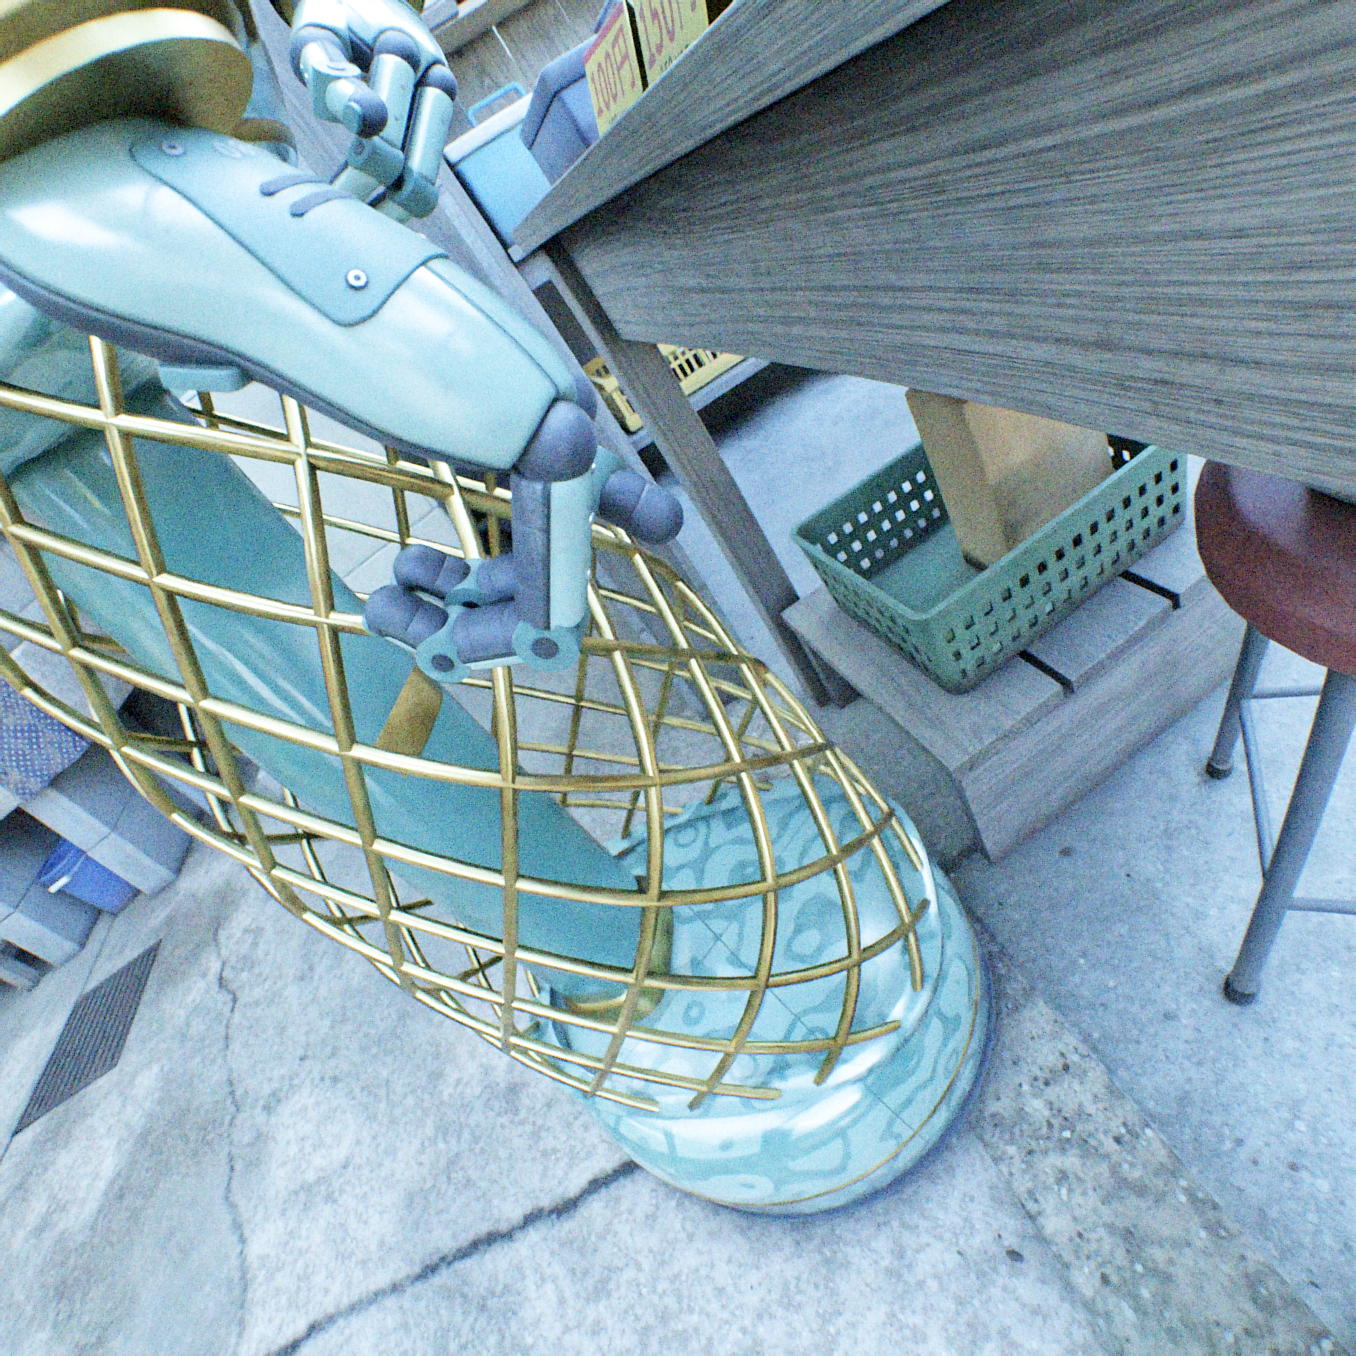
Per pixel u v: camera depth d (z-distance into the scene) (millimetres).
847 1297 476
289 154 261
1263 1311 363
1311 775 335
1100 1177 450
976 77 144
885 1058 442
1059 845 660
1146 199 129
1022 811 653
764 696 435
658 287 475
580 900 328
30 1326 867
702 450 770
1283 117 99
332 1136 859
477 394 101
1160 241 132
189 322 86
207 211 80
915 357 255
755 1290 510
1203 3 98
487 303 105
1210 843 574
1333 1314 347
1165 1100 462
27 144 72
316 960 1175
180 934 1531
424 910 1123
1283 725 605
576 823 570
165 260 80
